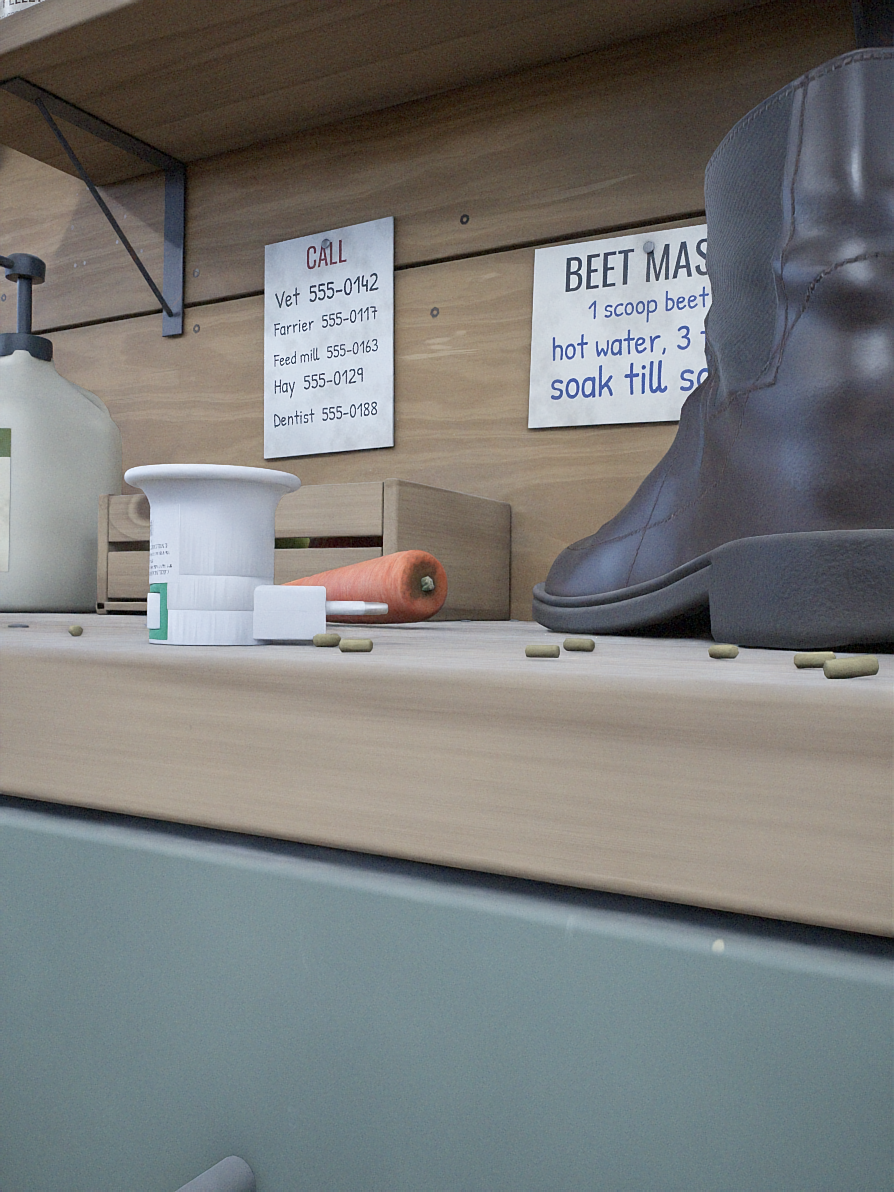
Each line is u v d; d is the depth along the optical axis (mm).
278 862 215
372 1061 201
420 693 197
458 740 192
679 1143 170
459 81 897
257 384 1024
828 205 294
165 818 231
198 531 274
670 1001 171
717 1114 167
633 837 175
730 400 332
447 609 779
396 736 199
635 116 830
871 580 281
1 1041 256
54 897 247
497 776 188
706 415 355
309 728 210
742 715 166
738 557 323
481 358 897
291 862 214
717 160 343
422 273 929
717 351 341
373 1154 200
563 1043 181
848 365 287
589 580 441
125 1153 234
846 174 290
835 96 294
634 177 829
